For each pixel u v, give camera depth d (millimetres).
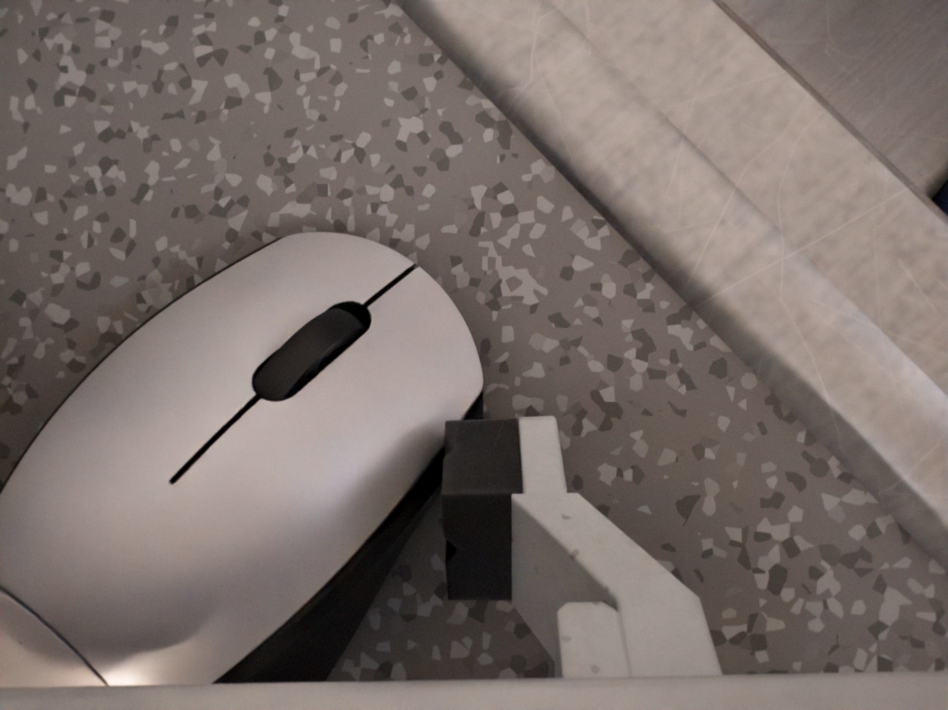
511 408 127
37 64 139
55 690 62
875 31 306
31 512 91
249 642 93
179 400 96
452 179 132
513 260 130
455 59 134
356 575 101
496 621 123
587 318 128
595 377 127
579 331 128
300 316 106
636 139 127
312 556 95
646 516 124
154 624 88
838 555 121
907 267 123
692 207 125
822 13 308
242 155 134
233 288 109
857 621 120
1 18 140
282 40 137
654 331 127
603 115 128
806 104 128
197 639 90
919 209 125
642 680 62
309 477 96
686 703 59
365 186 133
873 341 122
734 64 129
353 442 100
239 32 137
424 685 62
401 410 106
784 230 125
